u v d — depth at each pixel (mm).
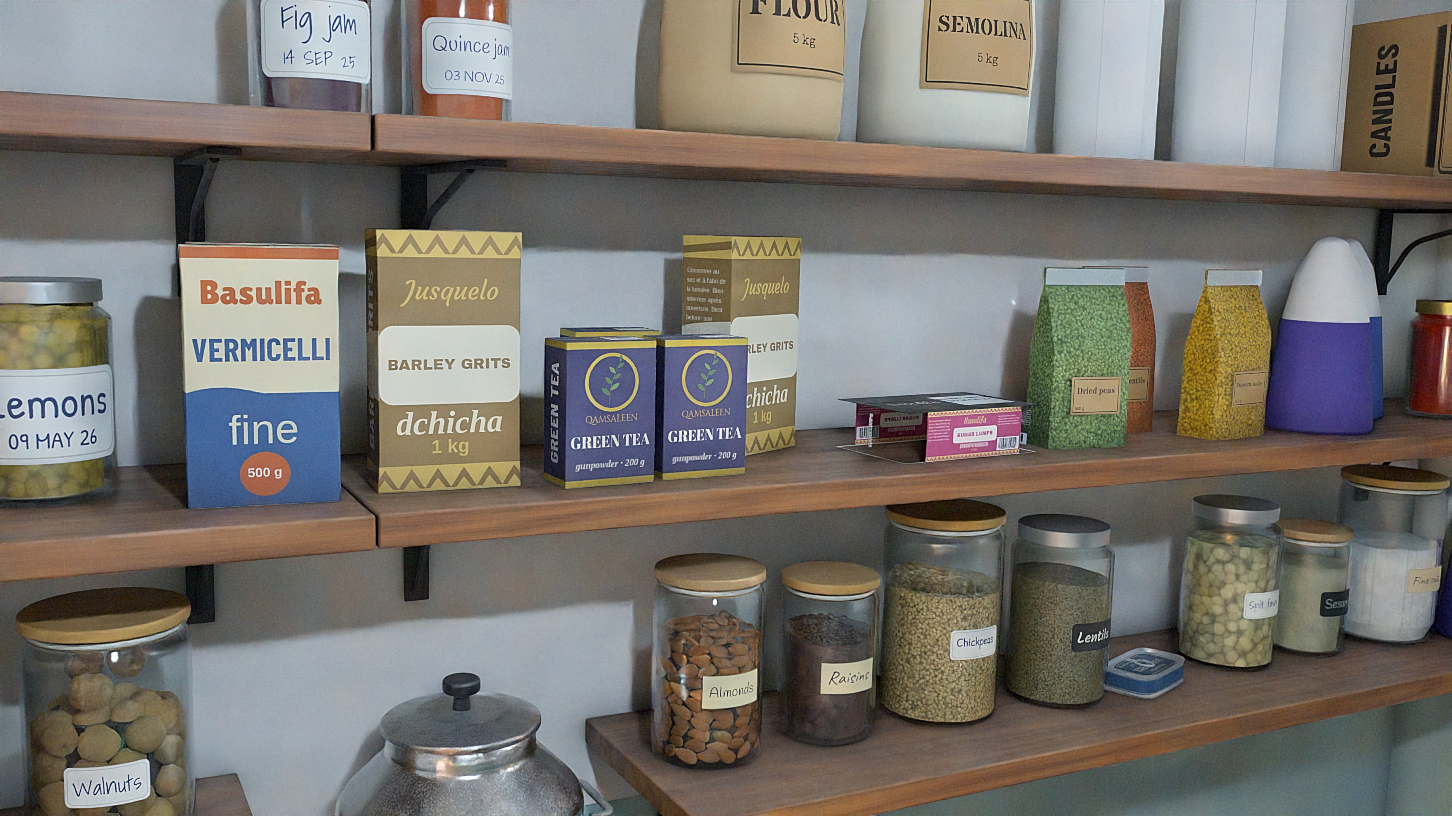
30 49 1122
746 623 1372
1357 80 1720
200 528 965
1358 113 1720
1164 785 1859
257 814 1291
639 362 1158
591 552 1417
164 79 1172
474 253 1105
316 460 1056
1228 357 1498
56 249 1150
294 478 1051
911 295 1561
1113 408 1426
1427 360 1745
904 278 1554
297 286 1033
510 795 1162
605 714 1449
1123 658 1607
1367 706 1595
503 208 1325
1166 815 1868
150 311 1191
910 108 1300
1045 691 1499
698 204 1421
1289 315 1598
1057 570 1526
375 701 1330
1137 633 1792
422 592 1329
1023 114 1346
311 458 1054
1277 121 1586
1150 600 1802
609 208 1376
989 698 1454
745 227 1451
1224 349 1496
